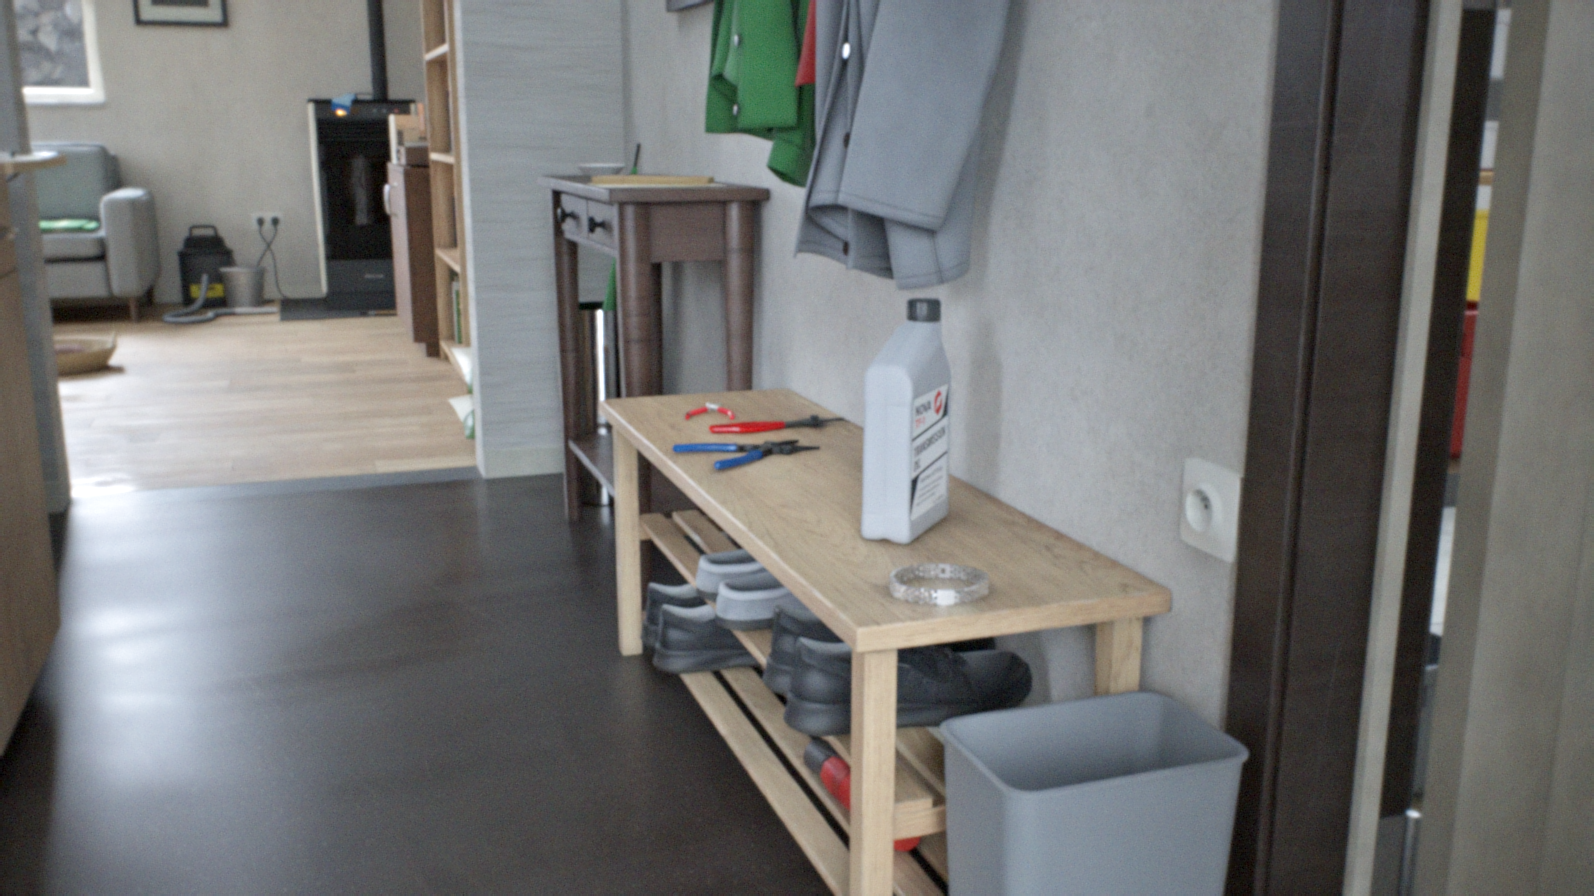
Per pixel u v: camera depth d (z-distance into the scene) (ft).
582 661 7.992
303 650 8.152
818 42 5.639
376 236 23.068
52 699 7.449
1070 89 5.058
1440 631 8.495
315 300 24.389
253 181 24.234
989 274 5.761
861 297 7.105
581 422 11.158
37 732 7.043
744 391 8.147
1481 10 3.857
